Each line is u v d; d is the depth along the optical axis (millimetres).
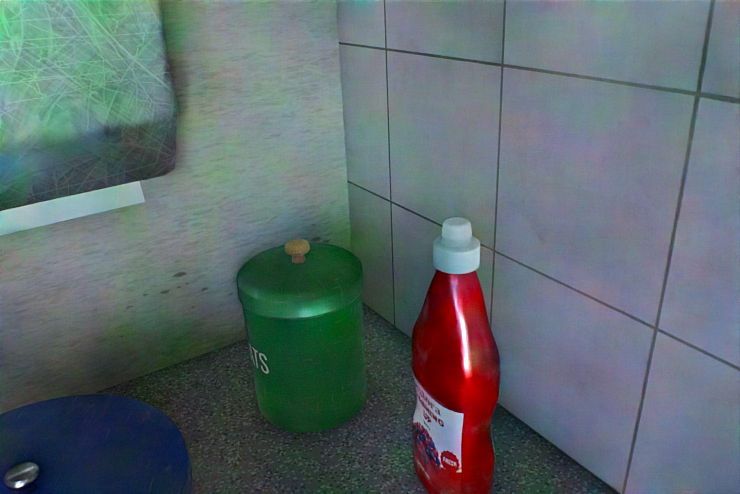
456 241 380
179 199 589
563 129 410
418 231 594
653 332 391
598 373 442
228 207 621
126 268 583
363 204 673
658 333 388
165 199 582
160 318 620
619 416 435
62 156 411
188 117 567
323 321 491
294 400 520
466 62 473
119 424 425
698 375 370
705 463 382
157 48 411
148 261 593
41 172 413
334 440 527
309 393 517
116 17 390
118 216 562
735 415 355
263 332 500
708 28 310
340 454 511
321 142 656
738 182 319
